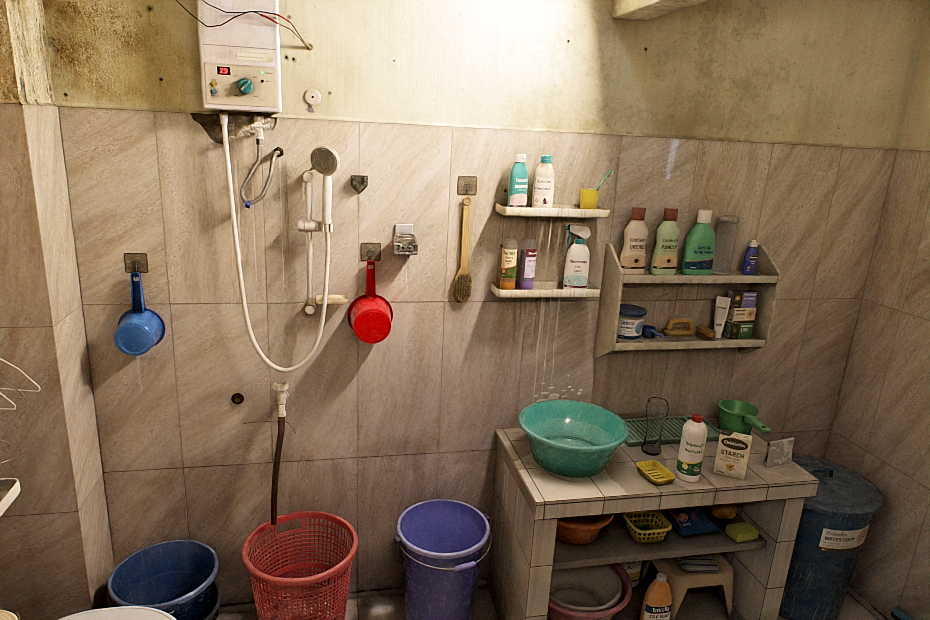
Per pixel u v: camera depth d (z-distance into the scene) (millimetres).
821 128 2362
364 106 2010
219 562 2350
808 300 2559
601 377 2462
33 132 1673
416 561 2145
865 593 2609
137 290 2004
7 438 1841
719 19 2165
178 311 2062
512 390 2398
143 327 1948
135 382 2098
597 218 2271
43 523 1935
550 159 2090
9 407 1817
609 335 2282
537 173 2105
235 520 2315
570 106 2146
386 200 2098
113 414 2113
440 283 2218
